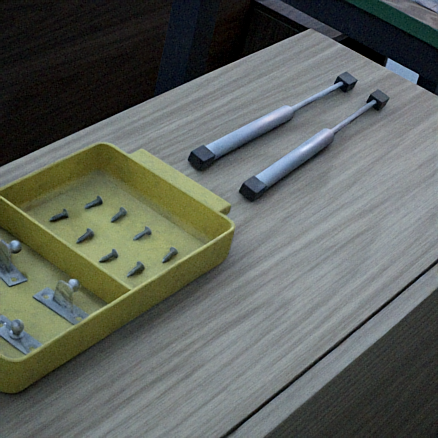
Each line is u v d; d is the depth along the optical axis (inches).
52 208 37.05
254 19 97.07
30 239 35.04
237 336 34.24
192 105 44.39
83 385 31.30
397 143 45.31
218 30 94.02
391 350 37.63
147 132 42.20
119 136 41.60
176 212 37.80
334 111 46.31
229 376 32.79
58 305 33.31
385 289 37.55
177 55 66.30
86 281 34.11
